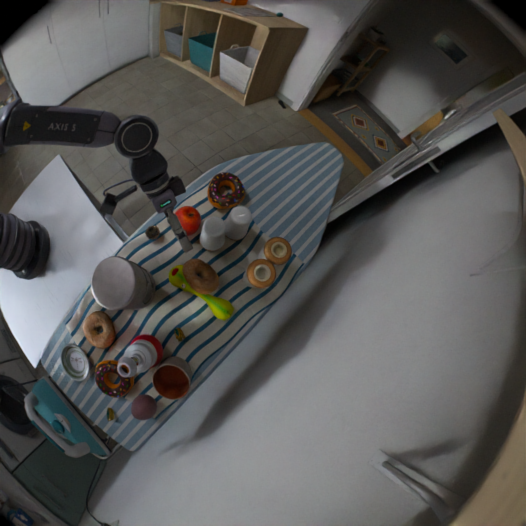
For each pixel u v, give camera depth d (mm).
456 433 131
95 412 378
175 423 764
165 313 471
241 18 714
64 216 505
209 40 1240
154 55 1335
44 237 447
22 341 402
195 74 1485
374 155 1942
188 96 1446
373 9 480
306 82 1376
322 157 647
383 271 560
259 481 262
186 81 1455
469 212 380
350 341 441
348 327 490
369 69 1583
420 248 481
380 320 414
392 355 314
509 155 304
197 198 519
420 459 140
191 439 550
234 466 333
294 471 246
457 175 557
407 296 397
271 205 574
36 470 302
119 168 1241
